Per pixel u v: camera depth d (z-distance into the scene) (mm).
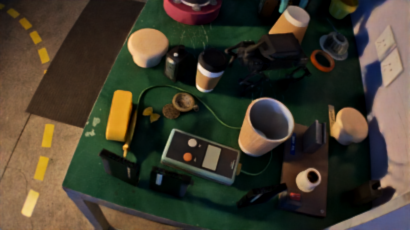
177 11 834
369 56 890
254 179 667
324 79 867
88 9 1856
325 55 913
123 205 584
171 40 823
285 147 709
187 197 619
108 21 1828
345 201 679
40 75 1548
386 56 787
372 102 820
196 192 628
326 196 664
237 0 971
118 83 723
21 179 1253
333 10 1024
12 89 1468
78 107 1498
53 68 1582
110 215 1273
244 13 942
